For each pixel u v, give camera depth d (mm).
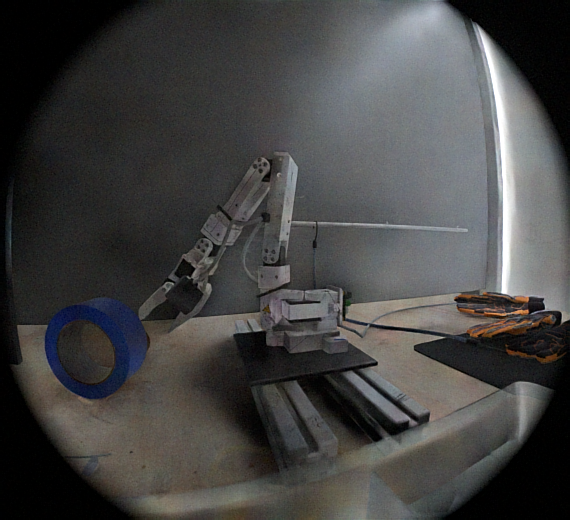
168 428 248
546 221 884
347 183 822
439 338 507
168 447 221
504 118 1010
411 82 901
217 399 308
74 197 575
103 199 598
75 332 311
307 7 751
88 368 312
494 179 1034
